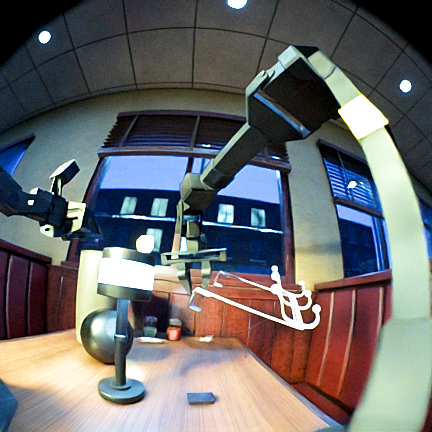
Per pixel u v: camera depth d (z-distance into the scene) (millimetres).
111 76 1058
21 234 834
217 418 211
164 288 878
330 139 1386
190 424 189
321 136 1371
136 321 827
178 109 1236
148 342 611
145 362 417
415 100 645
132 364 384
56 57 570
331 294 819
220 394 295
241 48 885
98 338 316
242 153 241
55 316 758
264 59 965
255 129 199
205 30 720
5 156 921
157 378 335
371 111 64
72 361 292
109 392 210
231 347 680
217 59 1016
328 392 594
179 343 677
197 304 884
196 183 300
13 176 925
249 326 885
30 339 294
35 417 87
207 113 1160
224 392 304
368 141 71
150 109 1213
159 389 287
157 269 934
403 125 1036
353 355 547
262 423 194
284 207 1116
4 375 114
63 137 1071
